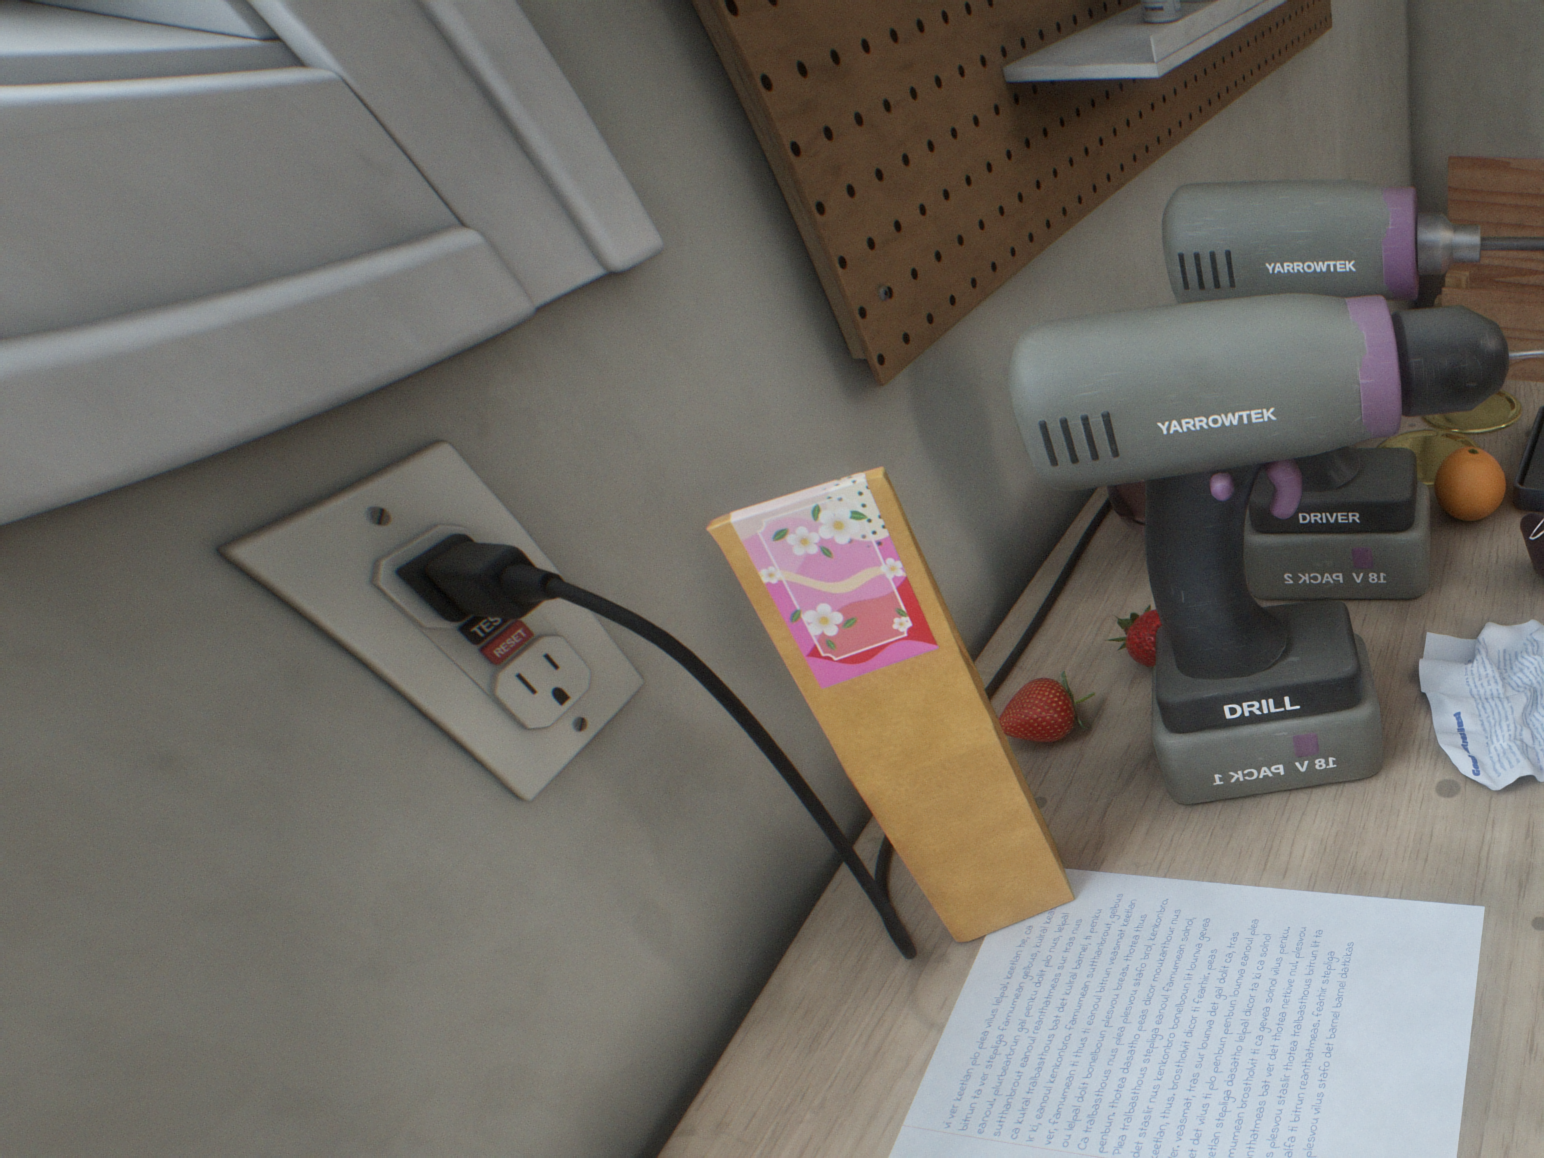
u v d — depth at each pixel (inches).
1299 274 19.34
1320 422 15.39
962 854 17.30
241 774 10.88
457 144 11.86
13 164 9.14
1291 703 19.50
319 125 10.75
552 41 13.13
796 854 19.89
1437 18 63.30
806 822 20.10
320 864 11.61
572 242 13.21
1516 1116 16.47
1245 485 16.60
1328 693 19.49
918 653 14.61
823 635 13.76
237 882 10.96
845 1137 16.19
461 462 12.40
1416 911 19.21
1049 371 14.15
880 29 17.61
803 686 14.04
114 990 10.28
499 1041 13.88
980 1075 16.98
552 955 14.58
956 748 15.83
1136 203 30.69
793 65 15.84
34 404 9.07
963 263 21.23
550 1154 14.82
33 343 9.12
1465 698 22.81
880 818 15.95
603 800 15.21
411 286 11.32
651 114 14.50
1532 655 23.17
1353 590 25.15
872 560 13.51
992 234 22.09
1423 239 19.37
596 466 14.38
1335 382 14.98
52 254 9.30
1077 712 23.00
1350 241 18.90
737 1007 18.56
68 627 9.75
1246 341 14.50
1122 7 26.06
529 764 13.74
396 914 12.42
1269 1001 17.96
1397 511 23.51
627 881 15.81
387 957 12.38
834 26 16.56
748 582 12.87
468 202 12.00
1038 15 22.36
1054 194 24.36
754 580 12.89
